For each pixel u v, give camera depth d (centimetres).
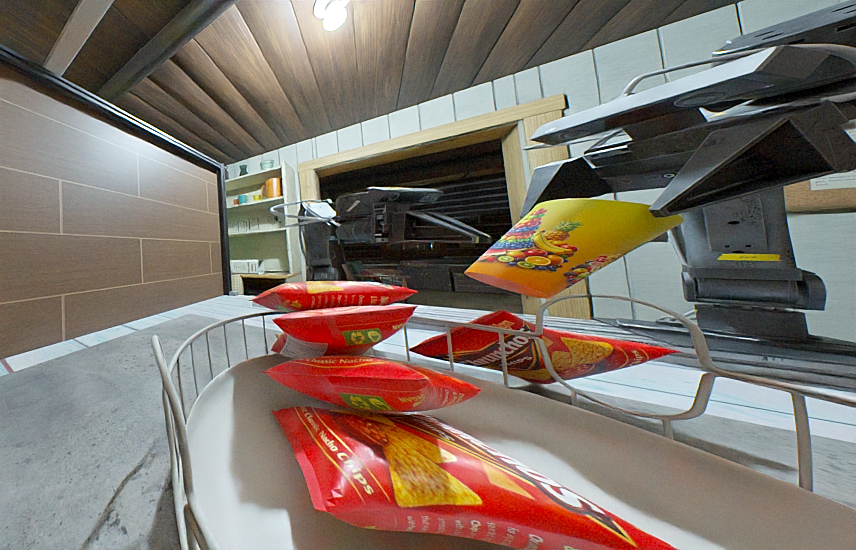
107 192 63.2
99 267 59.8
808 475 13.5
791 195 76.2
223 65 103.3
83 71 104.5
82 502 17.4
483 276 26.6
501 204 413.6
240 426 24.2
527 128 109.1
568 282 22.5
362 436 16.6
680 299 88.0
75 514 16.6
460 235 31.2
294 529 15.1
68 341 51.9
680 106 20.0
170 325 61.2
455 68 108.8
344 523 15.3
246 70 106.5
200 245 94.4
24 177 48.4
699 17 86.1
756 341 33.4
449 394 20.5
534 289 23.2
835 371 28.9
